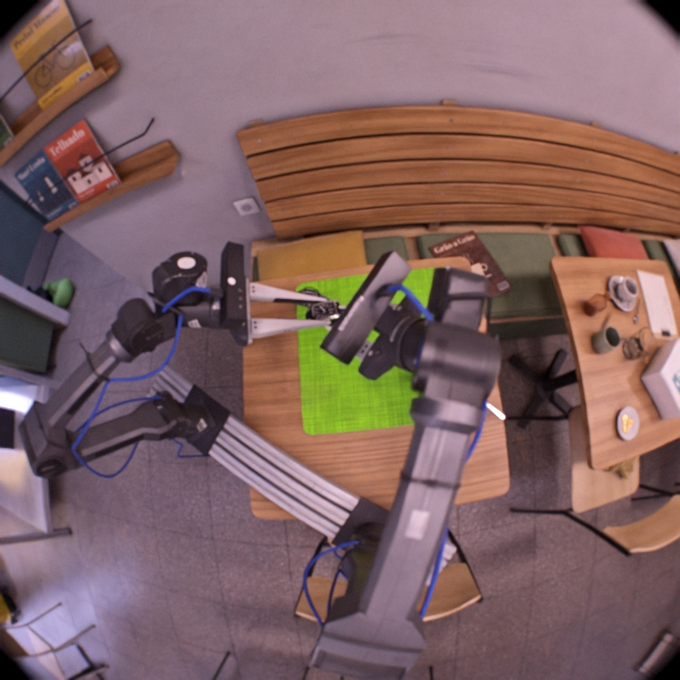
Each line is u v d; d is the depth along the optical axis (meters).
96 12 0.245
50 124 0.470
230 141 0.760
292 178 0.879
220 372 1.543
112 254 1.168
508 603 1.027
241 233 1.211
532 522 1.146
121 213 0.940
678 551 0.840
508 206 0.979
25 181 0.592
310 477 0.628
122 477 1.432
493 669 0.887
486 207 0.994
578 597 0.948
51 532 1.169
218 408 0.687
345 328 0.304
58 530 1.242
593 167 0.745
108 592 1.204
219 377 1.536
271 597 1.179
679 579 0.754
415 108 0.665
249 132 0.710
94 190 0.728
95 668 0.934
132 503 1.382
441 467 0.197
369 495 0.630
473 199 0.964
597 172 0.775
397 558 0.181
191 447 1.446
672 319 0.623
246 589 1.200
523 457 1.250
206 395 0.699
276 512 0.639
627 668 0.598
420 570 0.176
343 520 0.593
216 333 1.610
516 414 1.313
